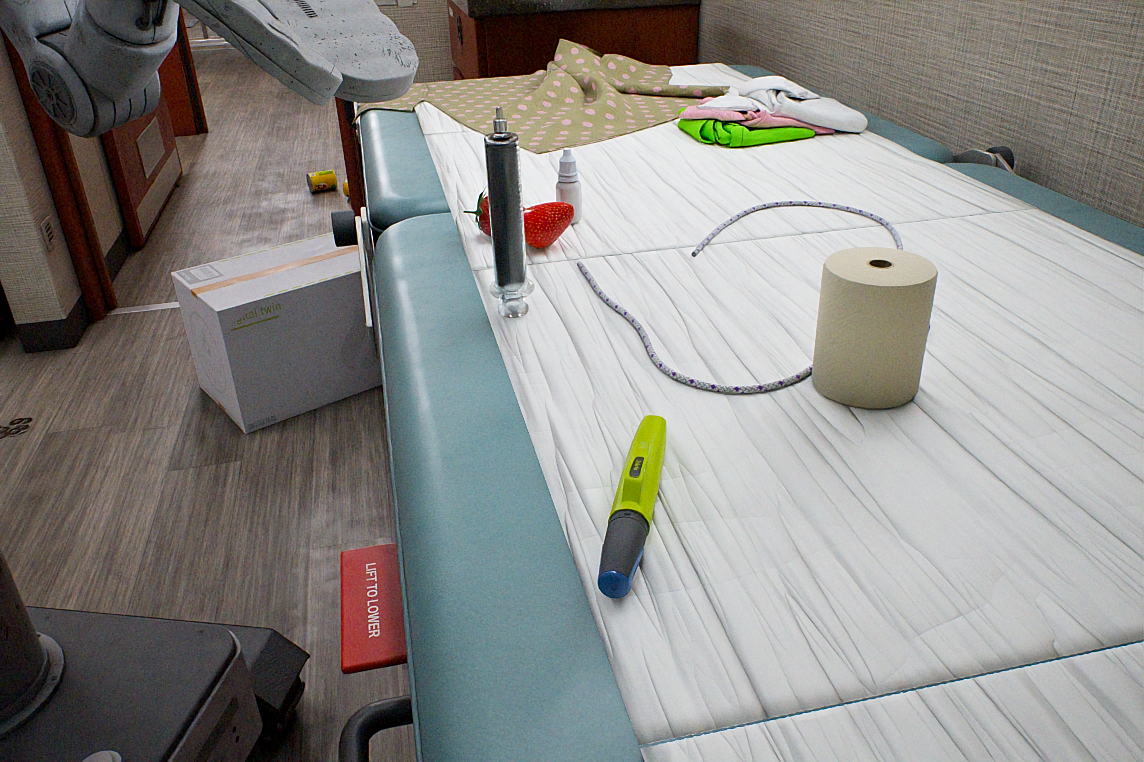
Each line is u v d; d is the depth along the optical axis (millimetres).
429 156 1031
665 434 473
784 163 955
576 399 532
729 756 313
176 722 1046
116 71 881
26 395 2259
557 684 348
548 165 972
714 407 519
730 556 405
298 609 1556
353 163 2673
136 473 1938
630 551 385
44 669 1099
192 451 2008
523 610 384
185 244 3199
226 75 6144
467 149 1042
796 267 699
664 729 324
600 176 931
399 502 487
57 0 903
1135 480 445
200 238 3250
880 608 373
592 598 384
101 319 2650
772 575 393
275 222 3381
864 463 465
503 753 321
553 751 321
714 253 730
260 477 1910
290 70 496
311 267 2130
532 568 407
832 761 310
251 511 1807
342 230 852
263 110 5122
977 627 362
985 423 495
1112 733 316
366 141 1147
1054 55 935
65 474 1944
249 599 1582
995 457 466
